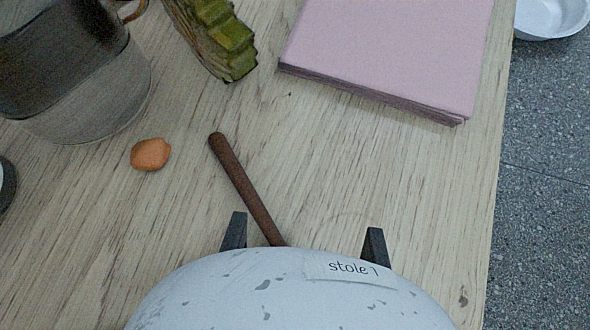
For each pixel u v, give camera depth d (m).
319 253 0.072
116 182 0.277
